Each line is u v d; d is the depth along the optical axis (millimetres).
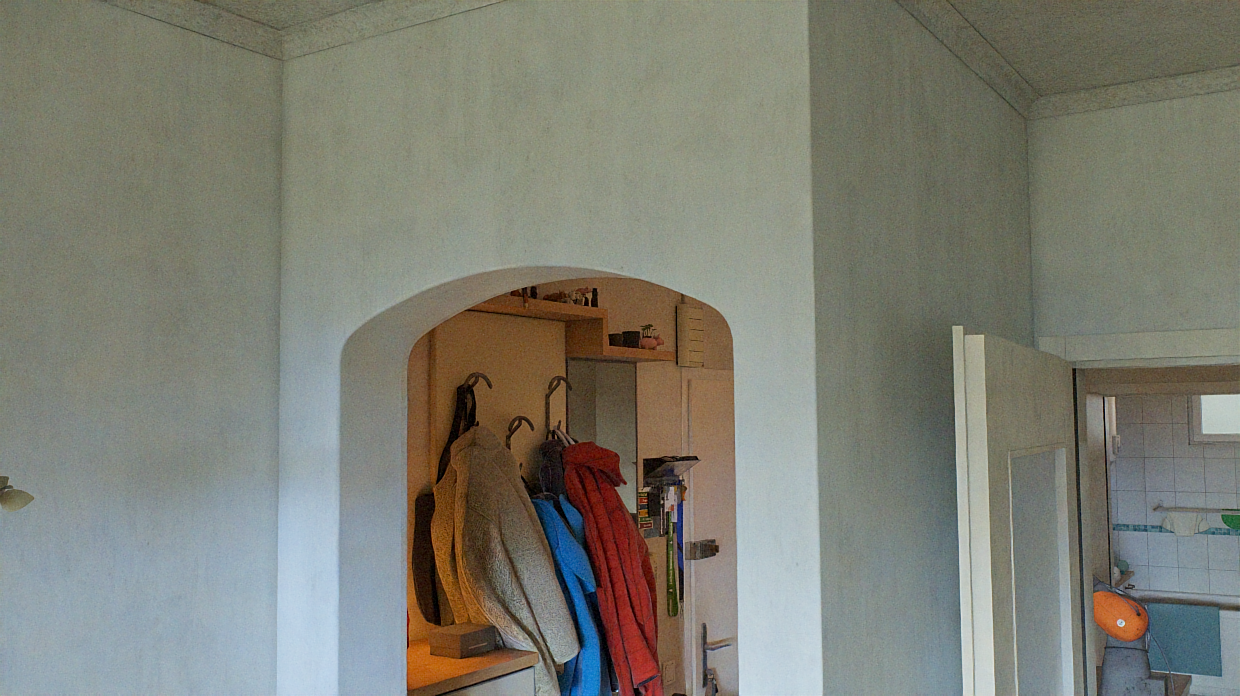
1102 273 2397
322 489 1929
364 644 1945
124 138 1766
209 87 1904
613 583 3218
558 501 3190
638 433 3868
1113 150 2397
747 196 1509
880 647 1596
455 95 1806
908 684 1687
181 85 1858
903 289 1747
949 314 1945
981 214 2147
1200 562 8229
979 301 2109
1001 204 2278
